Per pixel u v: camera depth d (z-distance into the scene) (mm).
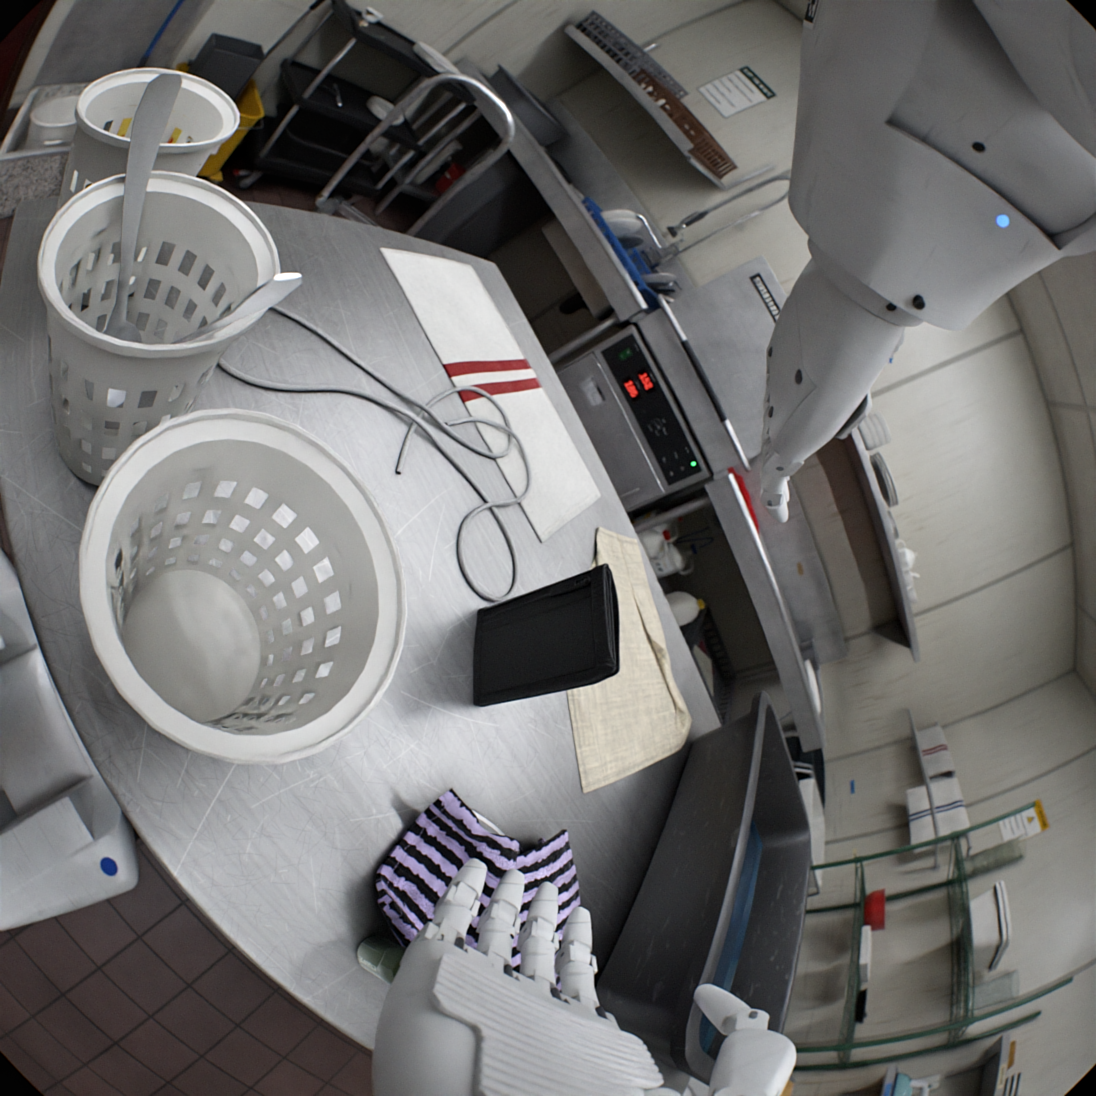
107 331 135
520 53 1434
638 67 1314
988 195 53
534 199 1943
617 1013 260
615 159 1929
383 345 392
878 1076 502
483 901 235
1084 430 1033
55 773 325
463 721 326
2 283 92
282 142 1158
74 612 137
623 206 1981
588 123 1890
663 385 1621
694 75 1526
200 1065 283
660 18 1303
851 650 2239
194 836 149
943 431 1683
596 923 341
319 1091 436
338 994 157
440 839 254
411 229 1424
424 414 410
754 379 1466
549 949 139
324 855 201
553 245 1672
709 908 303
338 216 1687
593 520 614
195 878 137
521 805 337
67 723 367
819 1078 653
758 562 1627
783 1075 52
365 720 262
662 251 1994
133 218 102
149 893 490
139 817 129
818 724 1694
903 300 95
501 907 155
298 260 327
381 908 197
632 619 605
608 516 658
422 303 462
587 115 1870
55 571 132
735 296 1392
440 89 1526
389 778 258
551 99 1856
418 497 370
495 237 2183
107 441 134
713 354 1501
